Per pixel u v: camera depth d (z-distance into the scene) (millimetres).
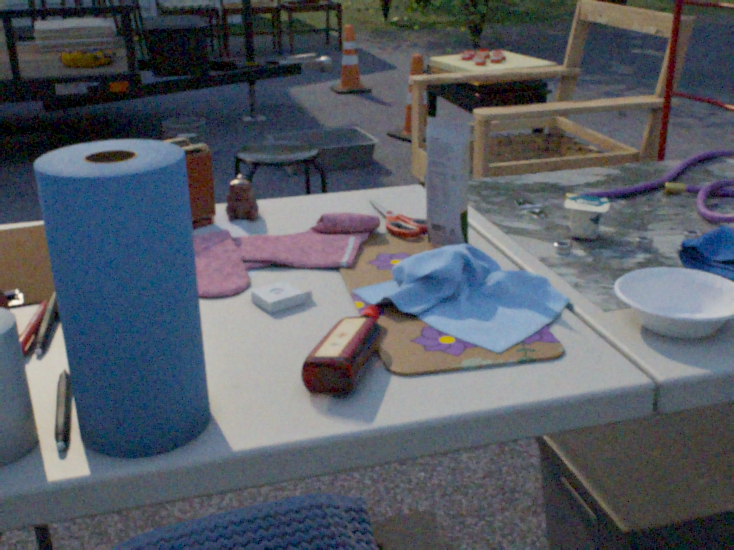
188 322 774
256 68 5190
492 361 937
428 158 1203
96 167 708
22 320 1060
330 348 893
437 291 1082
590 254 1232
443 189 1199
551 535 1641
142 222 708
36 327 1017
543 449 1563
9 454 779
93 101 4589
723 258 1171
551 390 887
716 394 927
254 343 994
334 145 4656
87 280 719
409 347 970
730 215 1298
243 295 1120
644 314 990
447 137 1174
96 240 703
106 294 722
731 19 10016
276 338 1005
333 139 4646
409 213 1415
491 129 3730
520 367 932
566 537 1567
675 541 1297
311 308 1080
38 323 1027
